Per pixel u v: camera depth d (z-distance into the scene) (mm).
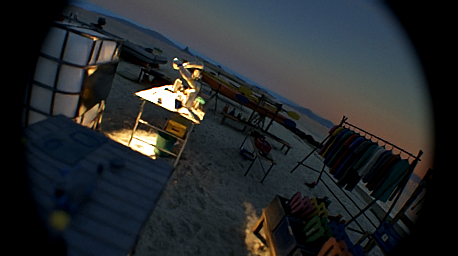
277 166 4326
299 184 3938
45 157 628
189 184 2196
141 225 611
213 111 6391
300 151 7331
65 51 1076
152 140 2702
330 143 3949
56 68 1099
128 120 2891
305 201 1690
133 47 6613
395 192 2455
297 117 5717
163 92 2448
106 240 503
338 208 3726
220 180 2602
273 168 4074
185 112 2110
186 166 2514
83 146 796
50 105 1166
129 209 644
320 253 1150
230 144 4158
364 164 2843
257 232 1949
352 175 3071
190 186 2172
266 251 1785
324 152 3866
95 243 477
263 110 6051
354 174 3064
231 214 2065
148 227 1434
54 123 824
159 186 830
